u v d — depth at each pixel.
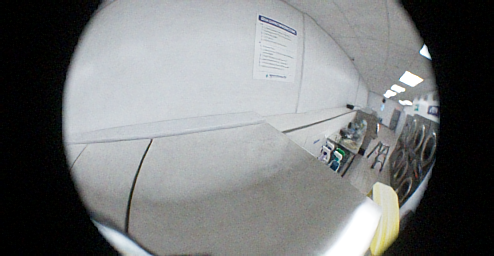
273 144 0.607
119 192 0.130
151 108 0.656
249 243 0.152
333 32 1.081
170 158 0.408
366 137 2.157
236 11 0.654
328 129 1.440
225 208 0.254
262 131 0.747
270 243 0.151
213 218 0.214
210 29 0.648
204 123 0.765
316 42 1.163
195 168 0.390
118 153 0.290
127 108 0.527
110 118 0.425
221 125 0.766
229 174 0.390
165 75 0.634
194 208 0.230
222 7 0.590
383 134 3.542
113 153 0.266
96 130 0.299
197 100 0.831
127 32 0.282
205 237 0.151
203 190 0.302
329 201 0.249
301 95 1.313
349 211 0.178
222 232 0.177
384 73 1.327
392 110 4.214
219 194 0.299
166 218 0.162
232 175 0.387
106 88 0.332
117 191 0.126
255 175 0.395
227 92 0.924
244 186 0.343
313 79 1.376
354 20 0.531
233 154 0.507
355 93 2.928
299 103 1.347
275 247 0.137
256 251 0.129
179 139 0.562
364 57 1.333
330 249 0.081
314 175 0.382
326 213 0.208
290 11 0.830
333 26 0.915
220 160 0.459
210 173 0.381
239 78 0.924
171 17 0.452
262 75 1.004
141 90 0.564
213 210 0.240
